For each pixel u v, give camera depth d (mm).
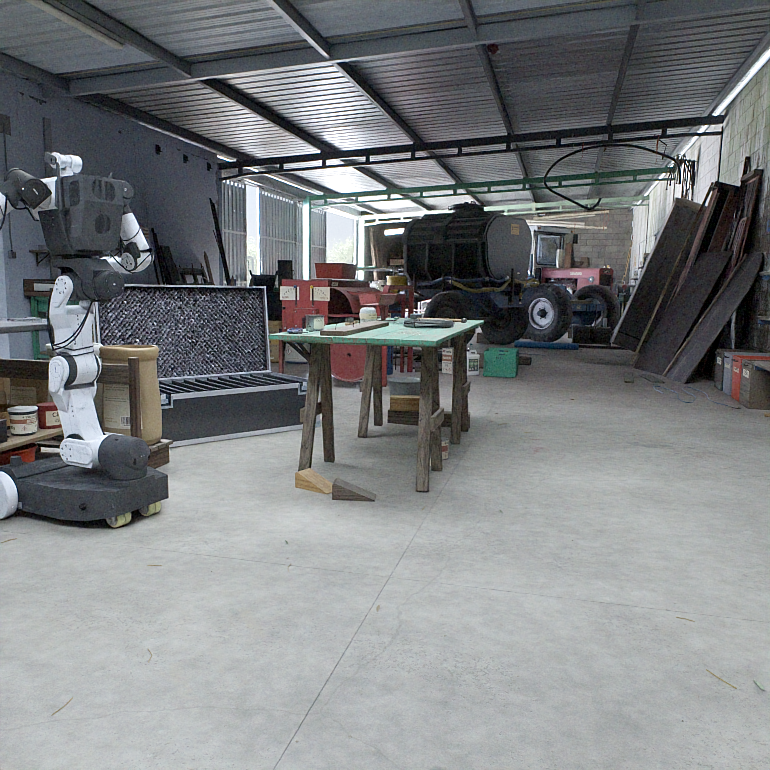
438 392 3698
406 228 11561
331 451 3983
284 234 15430
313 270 17576
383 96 8934
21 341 7775
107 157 9053
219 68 7355
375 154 11254
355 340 3209
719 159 10070
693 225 9098
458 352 4568
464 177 15542
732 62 8135
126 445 2896
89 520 2848
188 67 7393
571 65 8004
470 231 10810
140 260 3158
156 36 6633
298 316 6921
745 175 8223
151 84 7574
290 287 6991
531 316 12933
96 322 4645
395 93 8820
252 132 10591
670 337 8562
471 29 6417
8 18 6071
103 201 2849
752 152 8318
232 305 5298
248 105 8802
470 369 8012
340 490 3310
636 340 10432
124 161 9402
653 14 6308
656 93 9375
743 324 8313
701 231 8881
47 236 2874
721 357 7178
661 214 16131
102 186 2843
